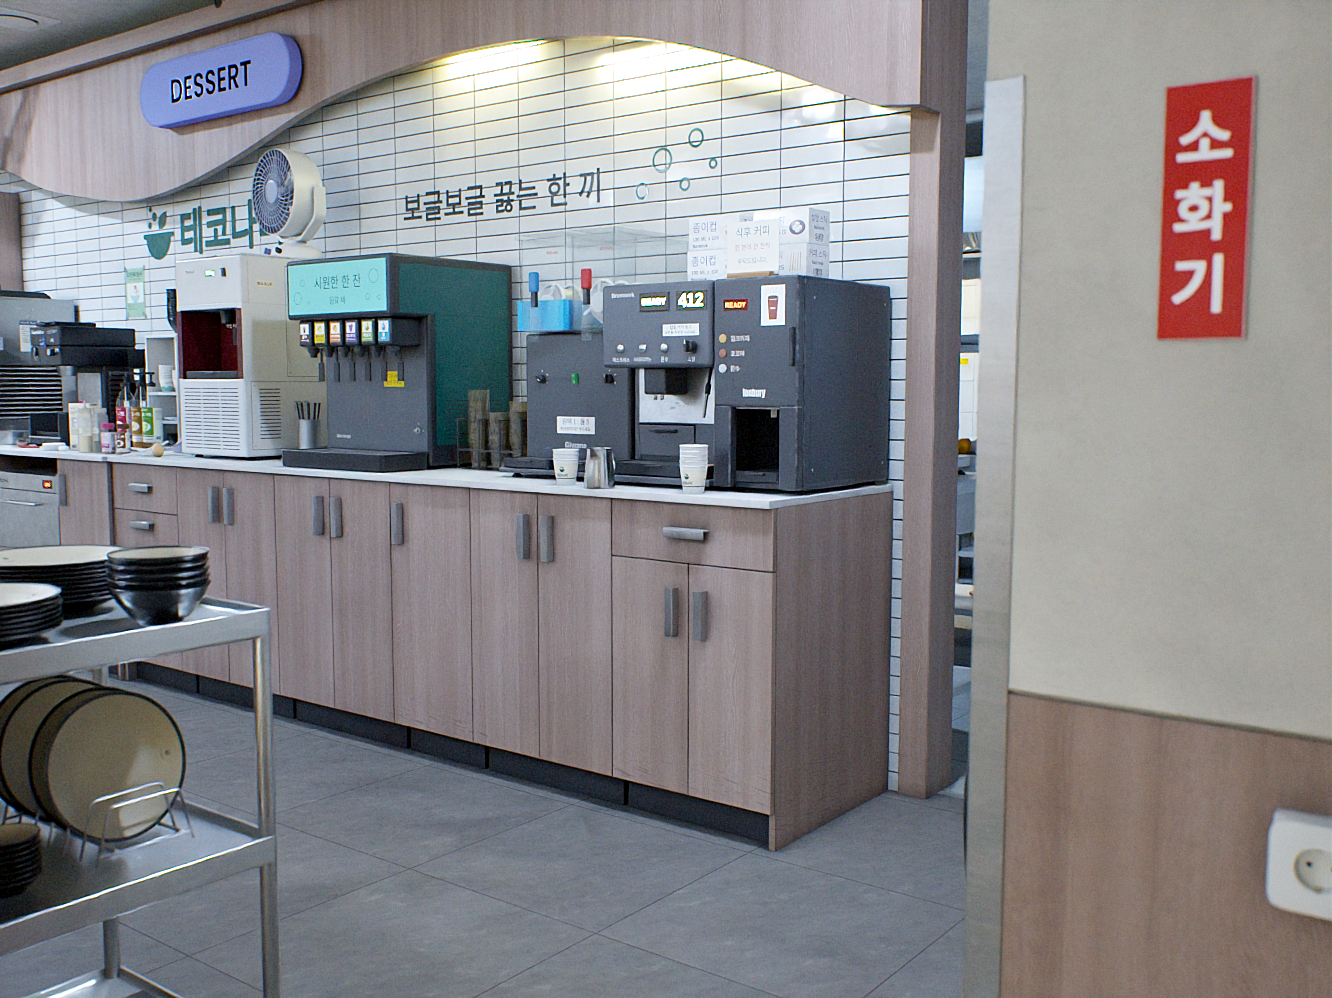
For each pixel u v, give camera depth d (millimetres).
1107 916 1302
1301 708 1175
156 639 1681
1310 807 1177
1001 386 1327
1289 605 1175
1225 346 1192
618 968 2584
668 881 3034
